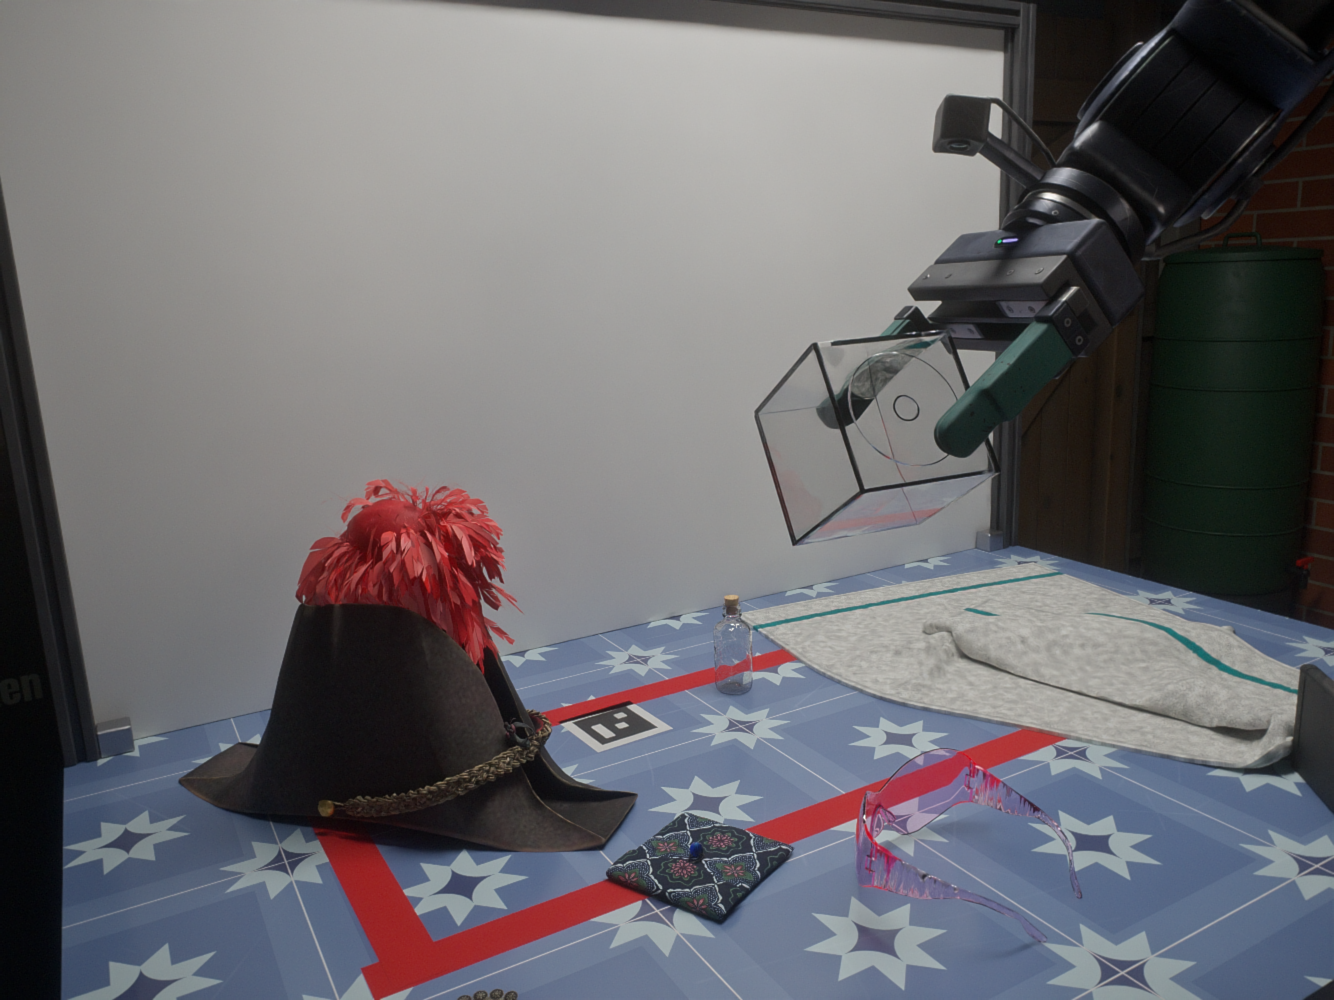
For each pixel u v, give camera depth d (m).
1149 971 0.632
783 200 1.284
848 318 1.366
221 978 0.661
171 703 1.028
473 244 1.100
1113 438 2.764
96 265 0.932
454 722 0.800
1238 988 0.615
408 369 1.088
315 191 1.013
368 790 0.816
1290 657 1.100
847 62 1.296
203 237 0.971
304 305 1.026
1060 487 2.763
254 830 0.839
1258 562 2.561
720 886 0.718
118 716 1.005
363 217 1.040
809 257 1.318
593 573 1.240
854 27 1.293
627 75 1.154
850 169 1.326
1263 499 2.524
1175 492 2.624
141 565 0.993
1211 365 2.502
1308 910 0.683
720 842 0.775
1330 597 2.728
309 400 1.044
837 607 1.306
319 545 0.834
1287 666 1.062
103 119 0.916
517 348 1.144
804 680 1.093
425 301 1.085
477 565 0.827
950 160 1.406
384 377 1.077
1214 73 0.514
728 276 1.263
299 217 1.010
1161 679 1.009
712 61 1.203
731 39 1.210
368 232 1.045
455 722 0.800
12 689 1.087
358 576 0.798
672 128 1.192
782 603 1.343
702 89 1.203
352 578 0.803
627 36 1.146
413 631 0.797
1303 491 2.569
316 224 1.019
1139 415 2.977
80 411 0.946
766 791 0.867
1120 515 2.834
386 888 0.751
